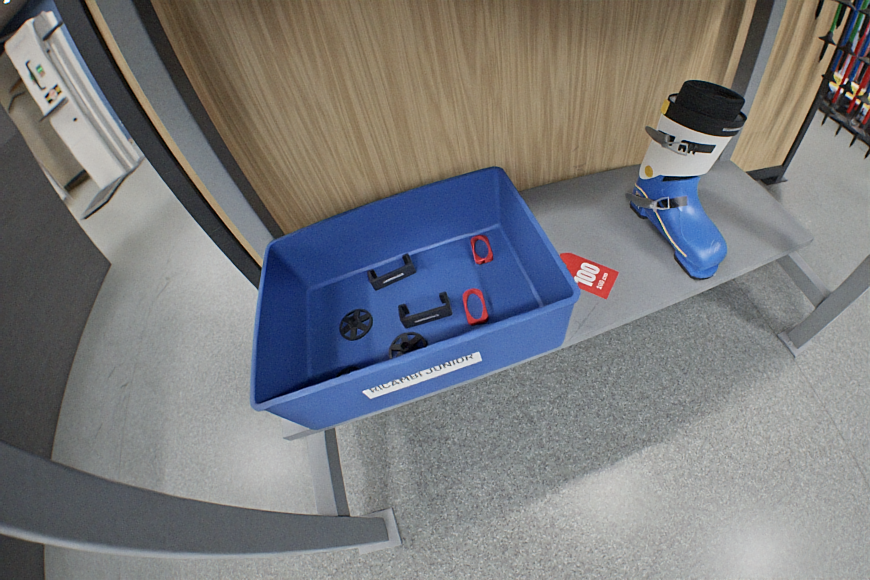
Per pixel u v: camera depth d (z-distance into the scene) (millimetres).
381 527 487
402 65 417
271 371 348
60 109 942
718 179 665
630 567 458
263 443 588
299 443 592
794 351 648
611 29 464
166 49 209
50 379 563
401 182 582
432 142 542
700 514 494
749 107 589
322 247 478
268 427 609
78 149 1240
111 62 192
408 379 363
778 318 707
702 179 663
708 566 441
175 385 660
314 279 517
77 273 772
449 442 596
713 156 403
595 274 519
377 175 551
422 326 476
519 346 399
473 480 557
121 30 149
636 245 553
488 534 504
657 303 486
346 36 351
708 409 602
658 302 487
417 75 438
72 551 341
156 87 221
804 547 424
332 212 569
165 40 204
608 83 555
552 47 468
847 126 1400
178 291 854
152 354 716
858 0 369
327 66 373
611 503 523
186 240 1010
